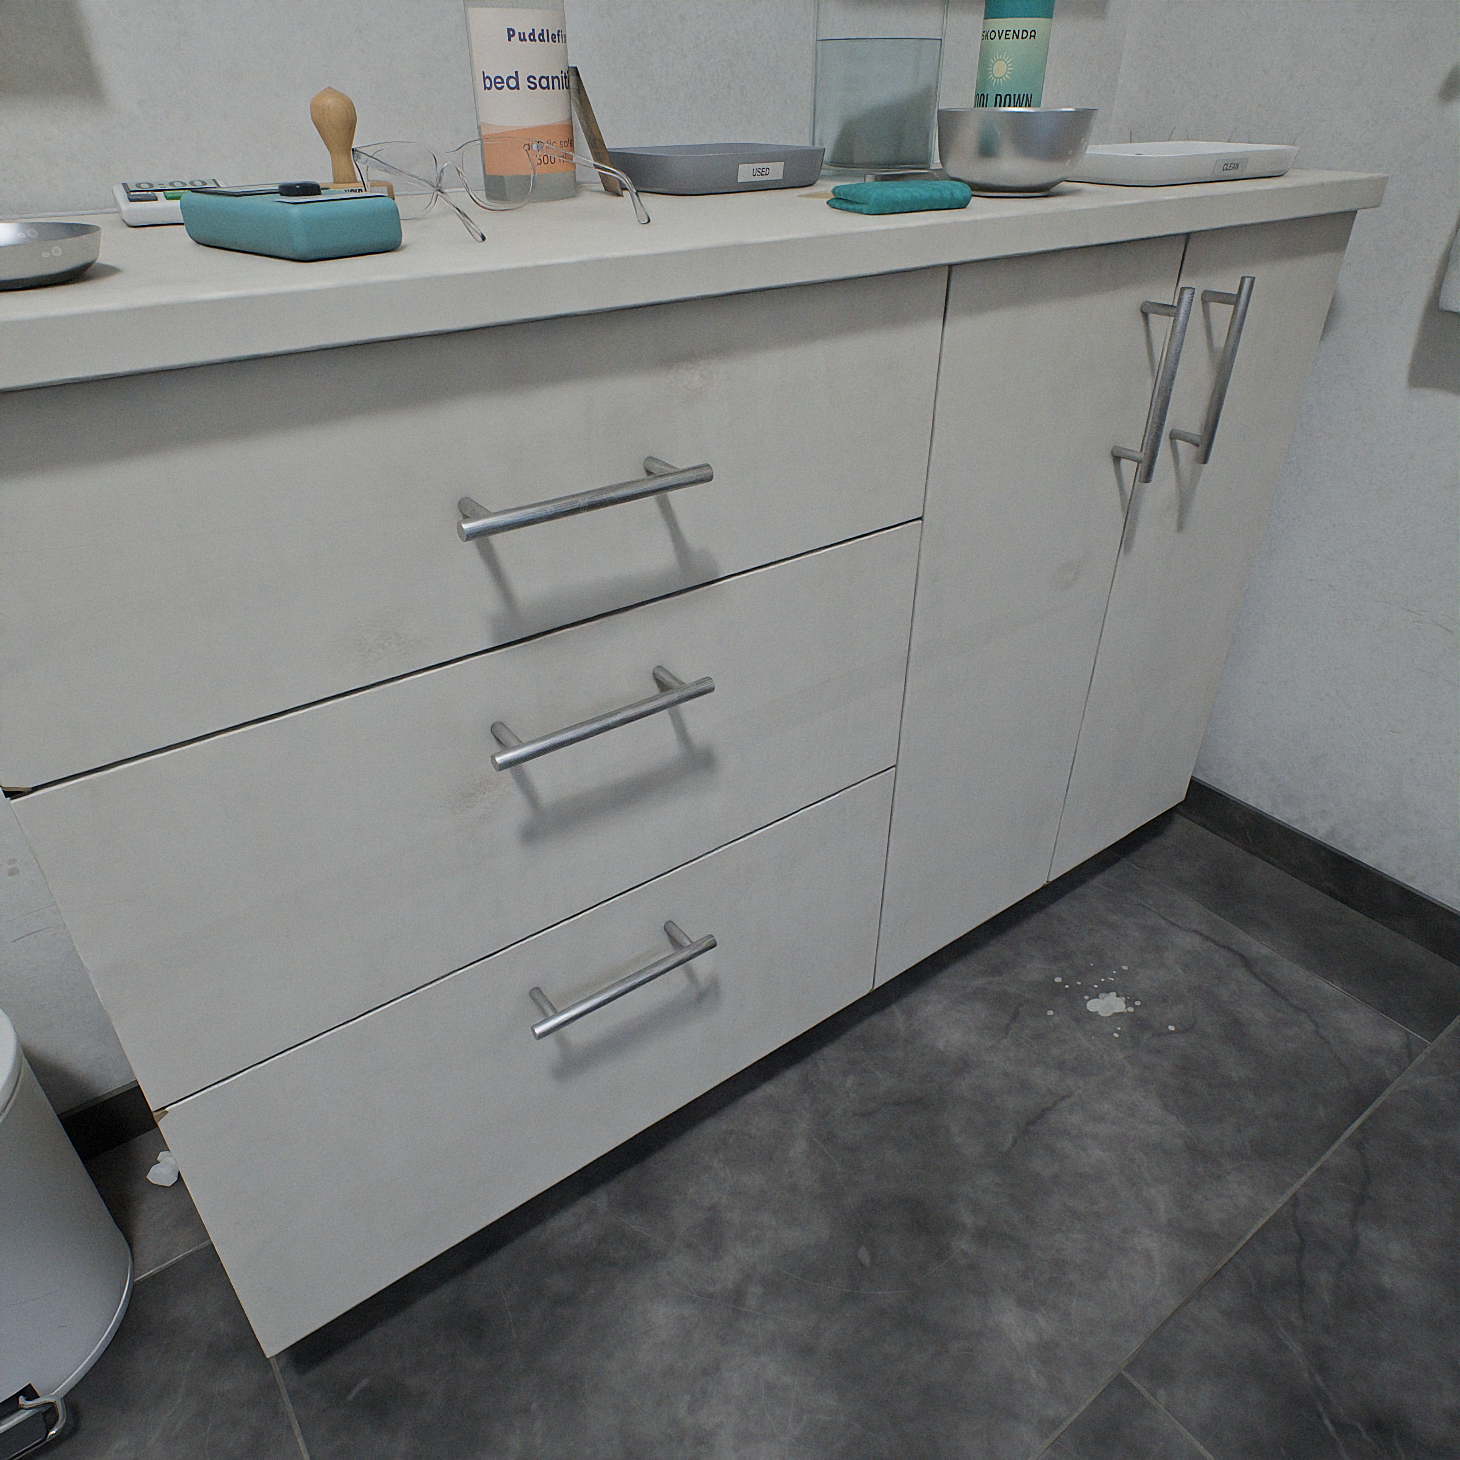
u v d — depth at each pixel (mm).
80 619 505
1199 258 920
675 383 650
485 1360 910
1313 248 1025
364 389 538
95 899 570
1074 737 1169
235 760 583
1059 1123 1114
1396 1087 1153
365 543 574
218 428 504
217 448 508
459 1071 803
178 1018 634
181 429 495
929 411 798
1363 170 1125
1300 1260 984
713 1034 992
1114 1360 908
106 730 534
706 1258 988
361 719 620
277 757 598
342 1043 720
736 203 791
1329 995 1269
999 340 811
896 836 1035
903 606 883
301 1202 763
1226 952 1332
